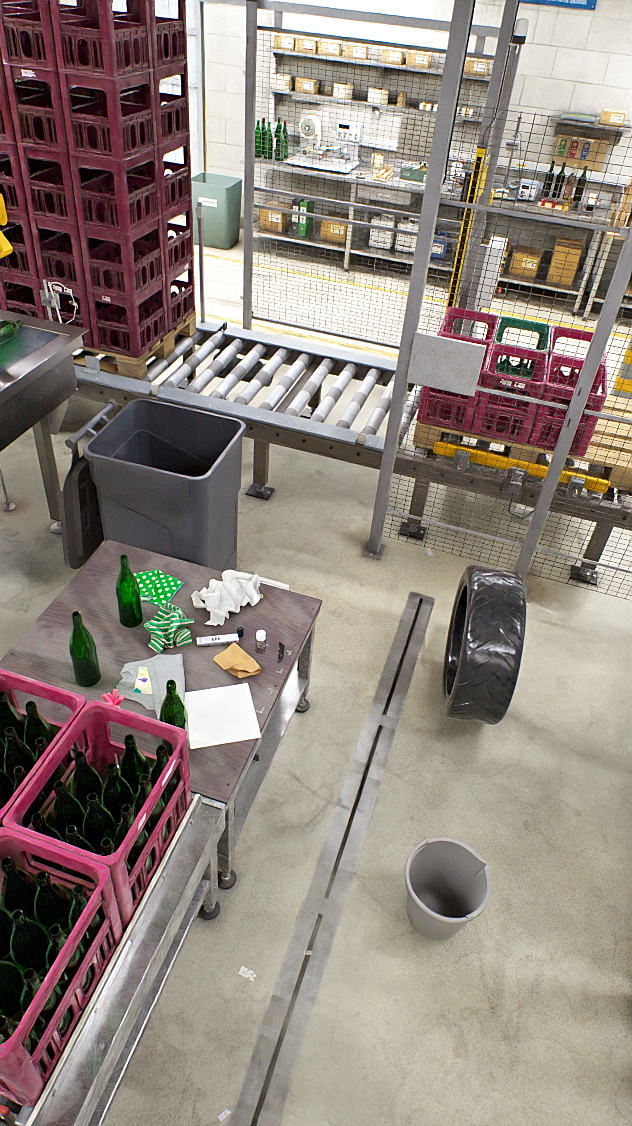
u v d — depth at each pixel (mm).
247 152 5307
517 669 2883
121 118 3565
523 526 4451
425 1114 2197
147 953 1883
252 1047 2295
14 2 3921
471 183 4218
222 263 7434
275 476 4658
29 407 3224
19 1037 1442
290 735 3184
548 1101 2244
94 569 2943
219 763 2312
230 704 2485
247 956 2495
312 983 2446
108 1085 1963
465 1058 2314
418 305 3210
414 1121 2182
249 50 4908
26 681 2056
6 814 1753
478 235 5158
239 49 7225
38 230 4036
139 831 1800
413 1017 2391
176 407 3512
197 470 3697
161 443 3658
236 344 4922
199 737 2379
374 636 3667
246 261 5810
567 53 6442
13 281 4295
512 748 3218
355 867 2759
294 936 2555
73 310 4511
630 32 6224
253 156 5341
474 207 2926
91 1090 1665
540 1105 2235
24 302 4475
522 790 3062
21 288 4544
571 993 2481
